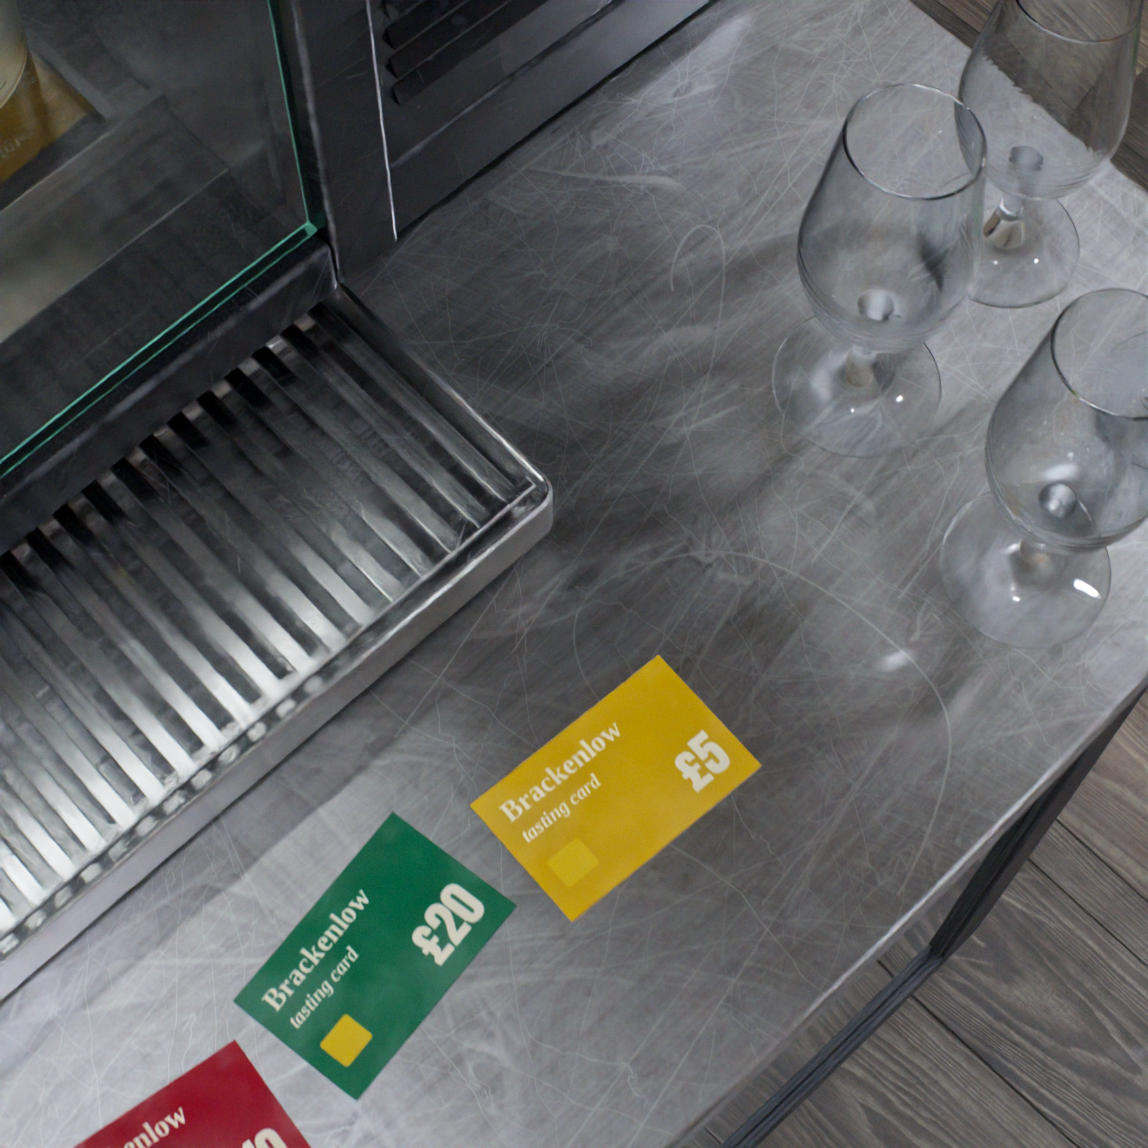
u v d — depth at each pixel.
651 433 0.773
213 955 0.688
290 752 0.719
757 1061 0.675
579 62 0.800
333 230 0.694
